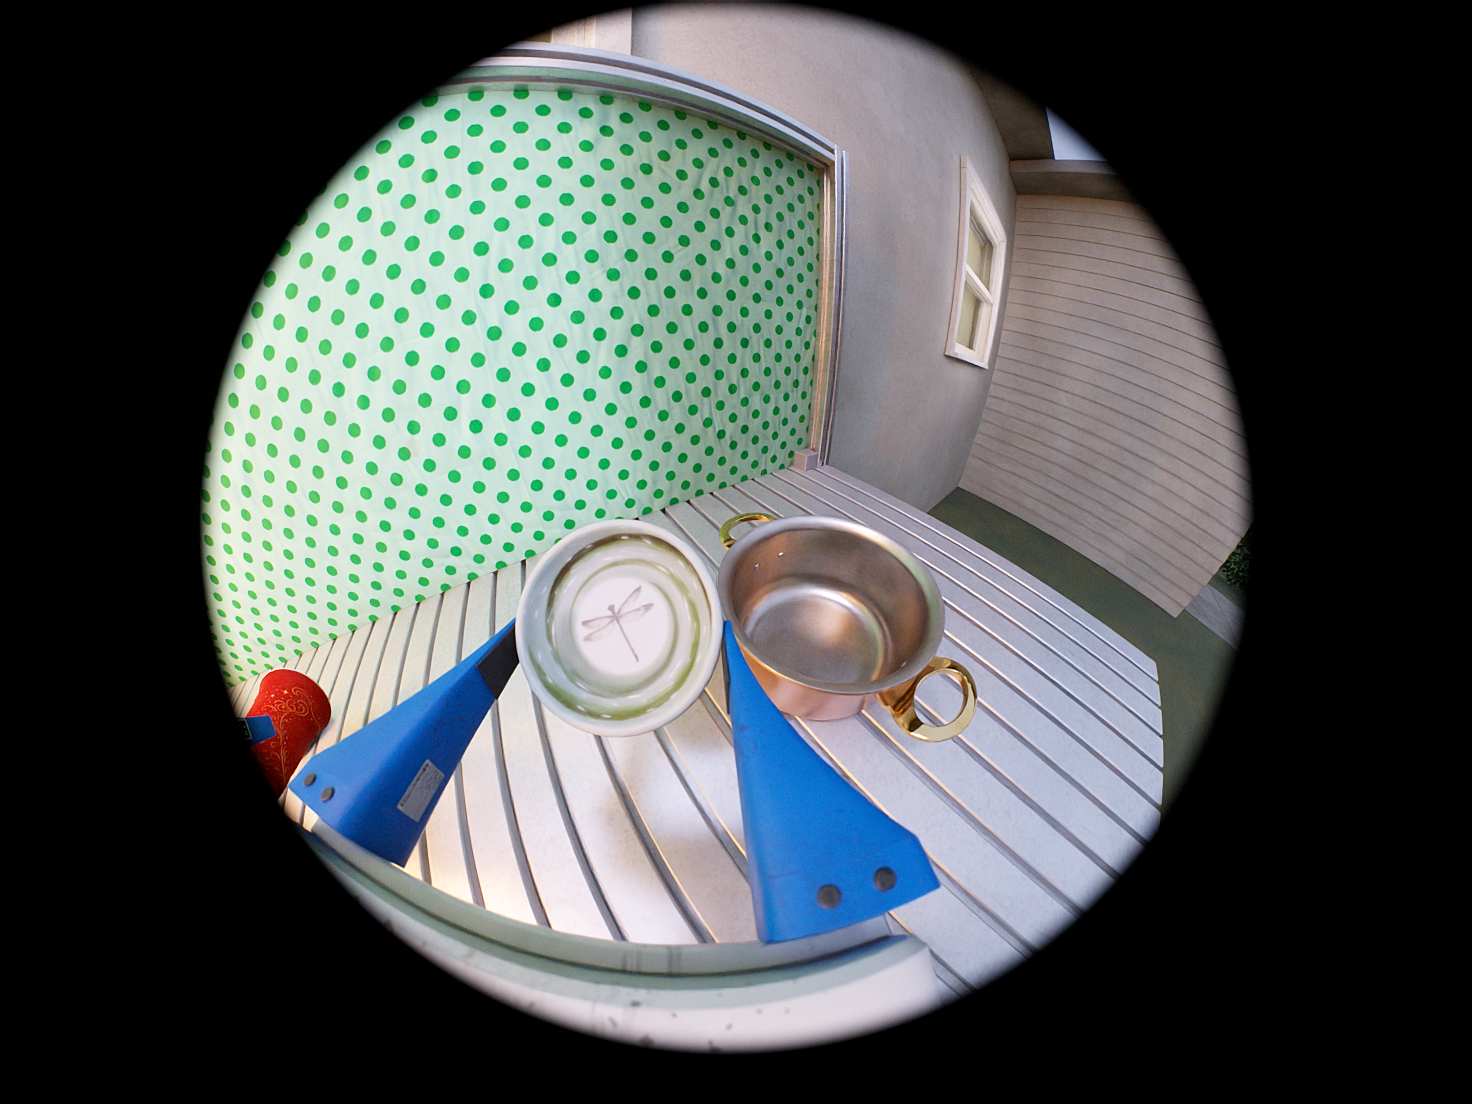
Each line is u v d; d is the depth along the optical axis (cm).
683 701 9.8
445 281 16.1
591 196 19.0
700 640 11.6
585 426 34.2
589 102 11.0
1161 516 75.1
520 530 35.0
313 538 15.6
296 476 12.4
